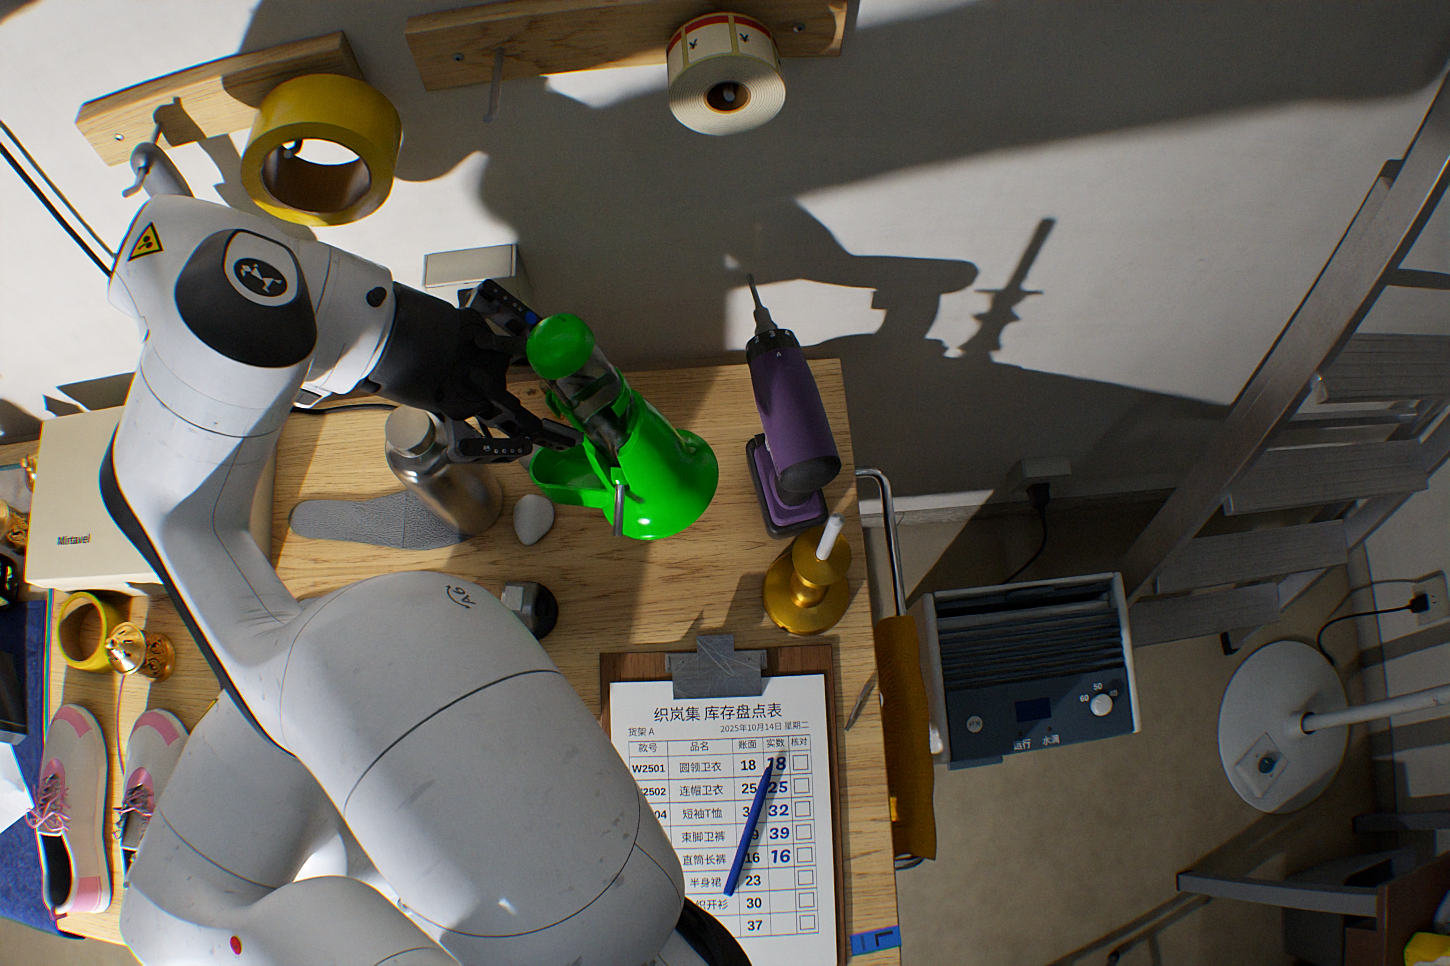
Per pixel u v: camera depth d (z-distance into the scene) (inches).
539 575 37.00
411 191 27.20
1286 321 39.73
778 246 32.51
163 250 16.85
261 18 18.92
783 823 33.71
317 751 12.55
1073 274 35.28
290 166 22.44
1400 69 21.22
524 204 28.71
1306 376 31.71
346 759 12.06
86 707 34.82
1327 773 62.19
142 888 18.38
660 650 36.07
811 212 30.55
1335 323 29.21
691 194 29.09
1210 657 66.56
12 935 57.45
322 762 12.48
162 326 15.76
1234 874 60.86
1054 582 47.97
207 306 15.67
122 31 17.76
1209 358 43.89
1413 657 58.49
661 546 37.36
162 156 20.34
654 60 21.99
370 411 39.25
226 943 16.81
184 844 18.75
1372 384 31.68
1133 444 56.68
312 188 22.81
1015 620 48.53
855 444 52.96
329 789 12.58
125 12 17.18
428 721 11.98
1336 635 66.75
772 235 31.79
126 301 17.00
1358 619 66.63
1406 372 31.85
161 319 15.81
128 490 16.99
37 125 19.87
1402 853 52.00
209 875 18.66
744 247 32.43
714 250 32.48
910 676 39.00
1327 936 51.19
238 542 18.07
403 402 23.18
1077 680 46.28
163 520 17.08
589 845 11.65
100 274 28.07
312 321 17.79
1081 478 63.12
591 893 11.30
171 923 17.64
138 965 57.99
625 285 34.32
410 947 16.83
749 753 34.57
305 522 37.53
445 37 20.19
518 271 30.98
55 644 35.71
